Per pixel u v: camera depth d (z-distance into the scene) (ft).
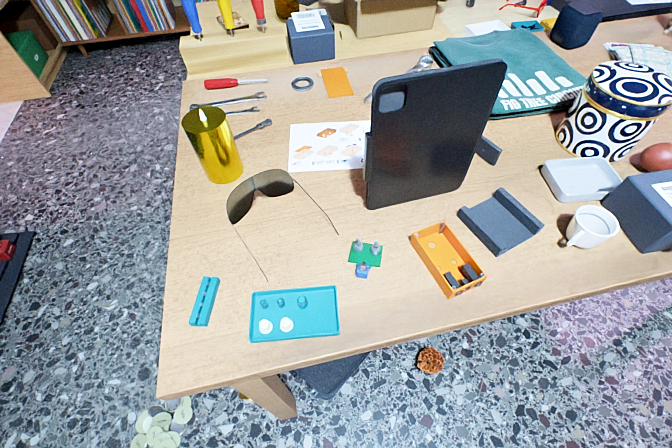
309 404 3.698
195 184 2.160
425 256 1.744
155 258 4.818
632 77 1.940
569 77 2.578
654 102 1.837
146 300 4.445
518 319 4.208
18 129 6.581
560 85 2.539
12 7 7.619
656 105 1.838
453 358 3.951
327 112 2.571
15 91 6.979
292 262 1.814
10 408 3.727
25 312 4.378
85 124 6.634
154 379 3.876
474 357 3.953
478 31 3.522
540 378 3.809
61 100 7.122
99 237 5.049
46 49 7.748
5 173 5.877
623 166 2.185
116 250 4.909
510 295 1.682
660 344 4.002
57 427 3.613
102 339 4.155
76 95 7.219
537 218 1.858
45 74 7.199
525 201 2.030
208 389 1.522
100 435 3.563
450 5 3.918
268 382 2.352
